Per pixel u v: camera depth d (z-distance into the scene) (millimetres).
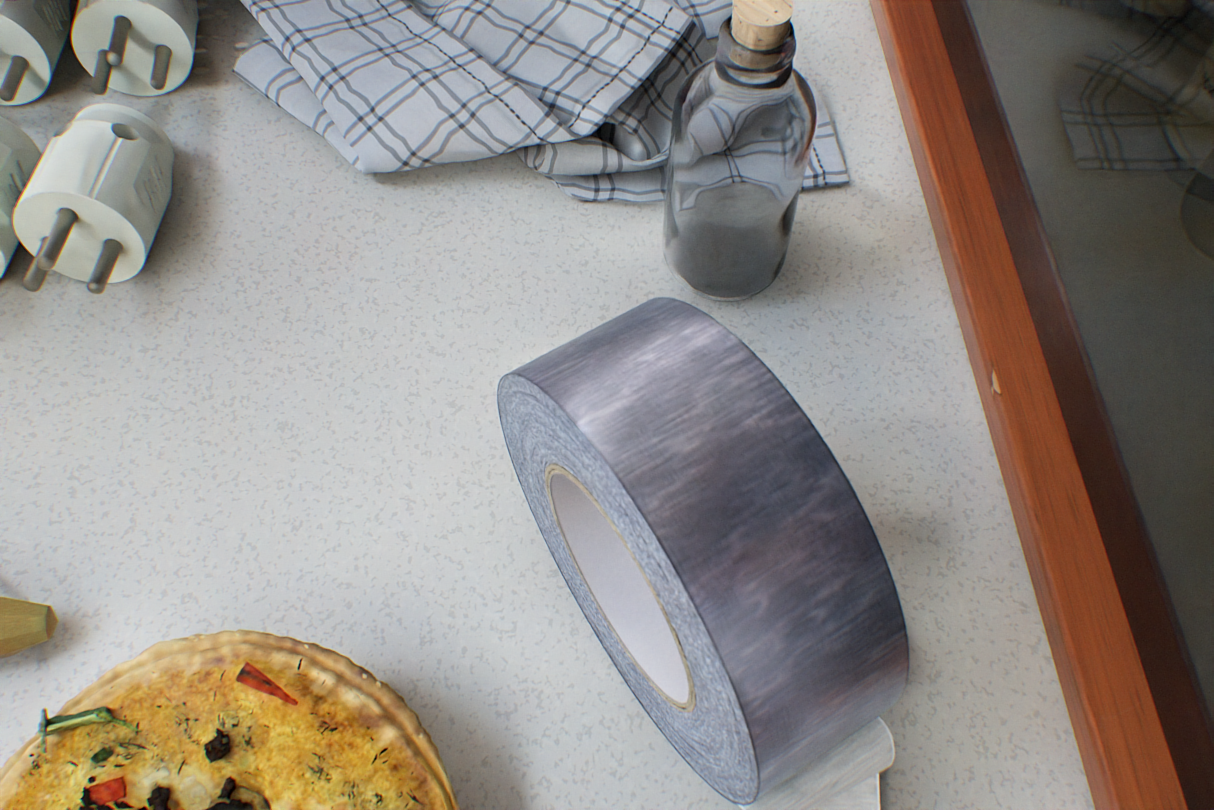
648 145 374
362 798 250
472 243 365
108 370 340
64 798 250
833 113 396
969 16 421
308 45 382
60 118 390
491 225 369
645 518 202
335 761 255
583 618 304
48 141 385
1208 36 417
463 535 315
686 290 357
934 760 287
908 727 291
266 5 393
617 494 213
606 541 281
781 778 227
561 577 309
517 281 358
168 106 393
